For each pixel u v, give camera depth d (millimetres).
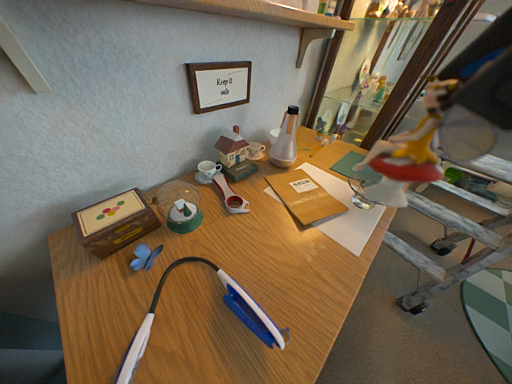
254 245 357
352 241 377
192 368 222
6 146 263
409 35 1349
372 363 772
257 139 703
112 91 314
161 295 281
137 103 350
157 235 362
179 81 383
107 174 382
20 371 501
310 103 851
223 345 240
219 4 253
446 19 460
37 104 262
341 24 484
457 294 1011
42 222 346
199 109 434
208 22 361
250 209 431
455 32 611
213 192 469
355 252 358
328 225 406
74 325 247
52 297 447
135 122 366
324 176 553
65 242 339
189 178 508
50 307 458
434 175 111
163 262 321
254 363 228
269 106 644
